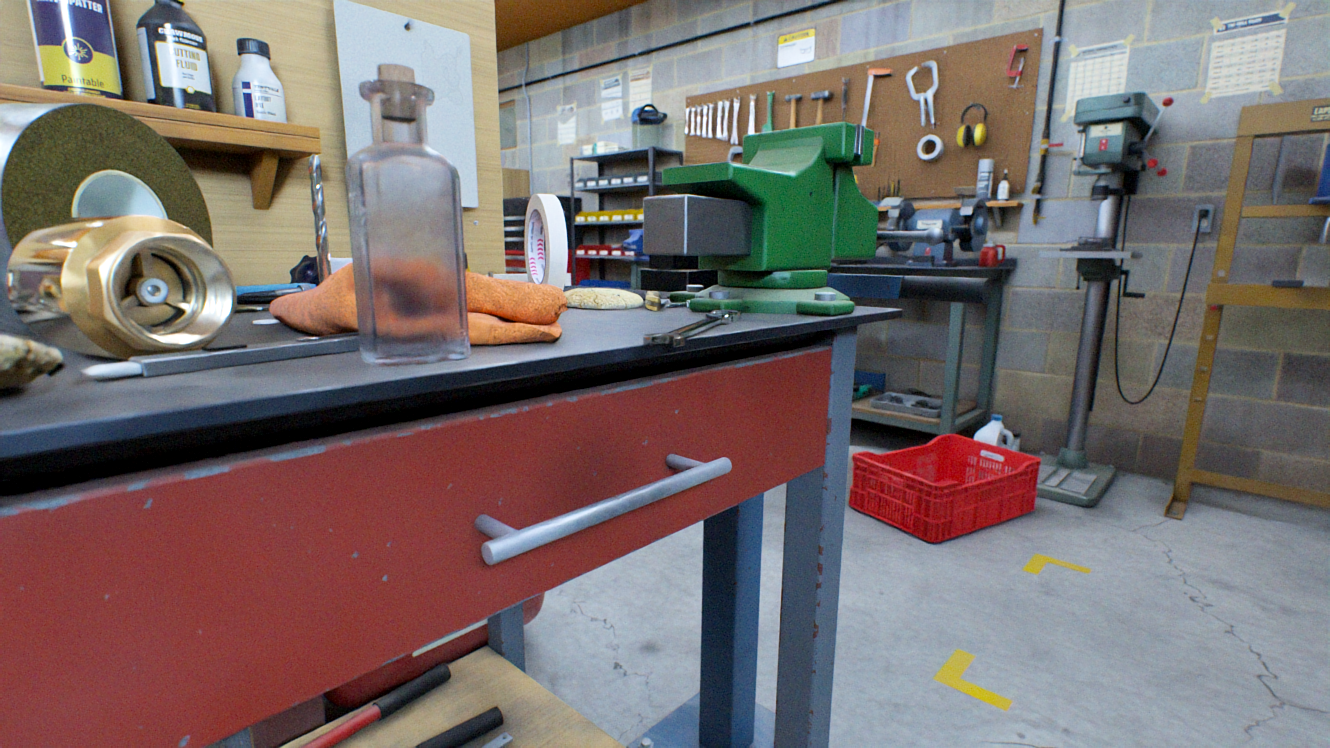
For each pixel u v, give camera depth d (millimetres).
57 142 357
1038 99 2989
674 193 4536
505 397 914
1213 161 2615
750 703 1256
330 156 909
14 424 211
